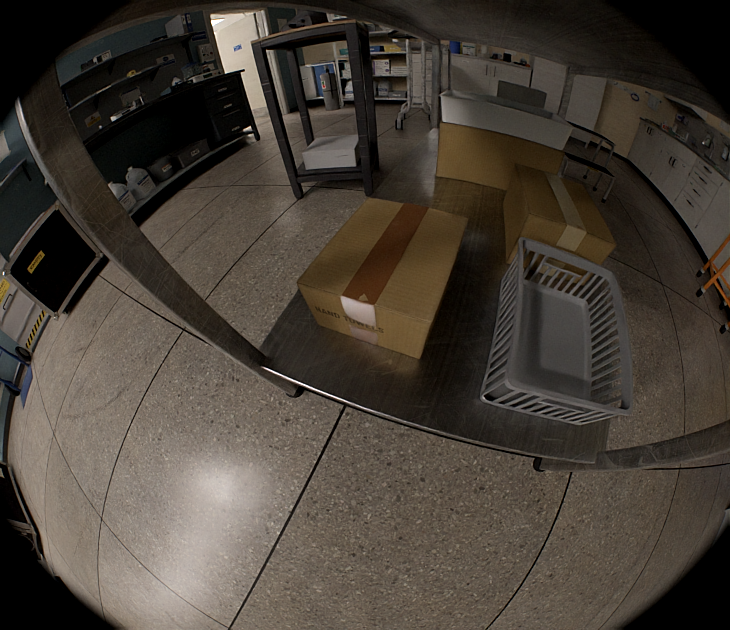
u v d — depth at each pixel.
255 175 1.441
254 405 0.637
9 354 0.516
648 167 1.402
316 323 0.488
